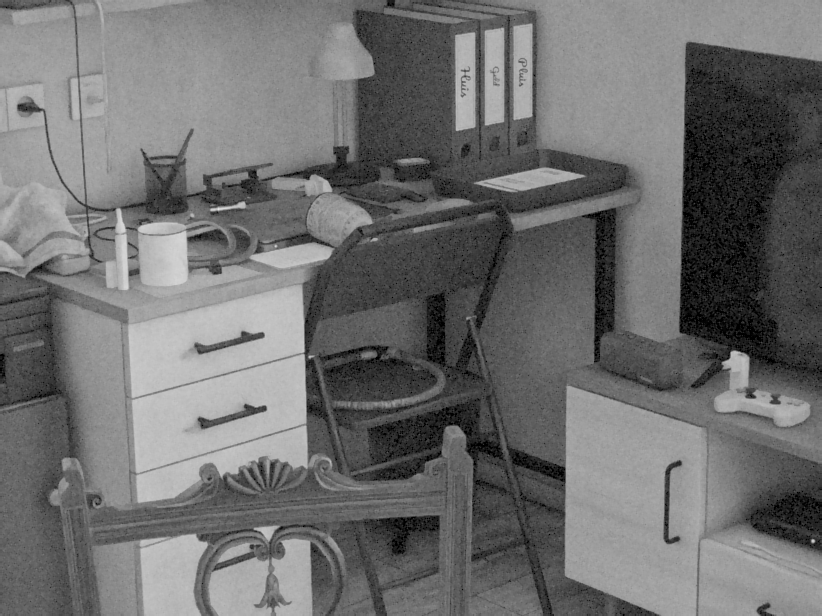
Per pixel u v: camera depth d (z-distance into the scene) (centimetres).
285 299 350.9
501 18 411.6
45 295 339.4
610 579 373.7
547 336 434.8
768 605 345.2
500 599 397.8
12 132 377.9
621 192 401.9
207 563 212.5
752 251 359.0
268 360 351.1
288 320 352.3
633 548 367.7
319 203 361.5
